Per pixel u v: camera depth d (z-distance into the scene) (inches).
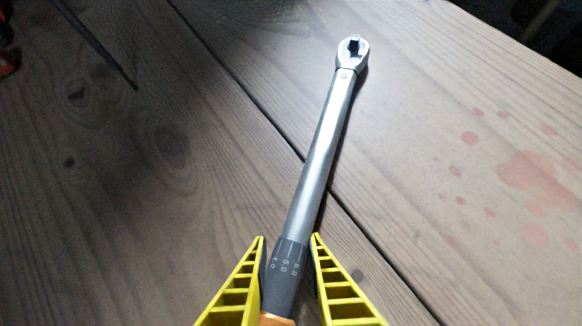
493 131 6.86
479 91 7.40
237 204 6.79
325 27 9.10
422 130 7.09
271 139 7.48
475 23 8.45
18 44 10.57
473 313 5.31
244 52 9.02
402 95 7.62
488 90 7.38
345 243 6.12
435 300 5.47
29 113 8.93
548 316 5.16
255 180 7.02
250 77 8.53
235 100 8.20
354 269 5.87
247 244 6.35
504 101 7.19
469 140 6.79
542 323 5.12
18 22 11.20
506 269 5.56
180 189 7.14
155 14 10.41
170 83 8.80
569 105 6.94
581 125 6.68
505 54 7.82
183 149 7.66
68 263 6.63
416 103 7.46
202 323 3.64
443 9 8.85
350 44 7.74
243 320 3.58
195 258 6.34
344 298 4.20
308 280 5.88
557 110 6.91
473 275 5.58
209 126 7.90
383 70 8.07
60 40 10.38
